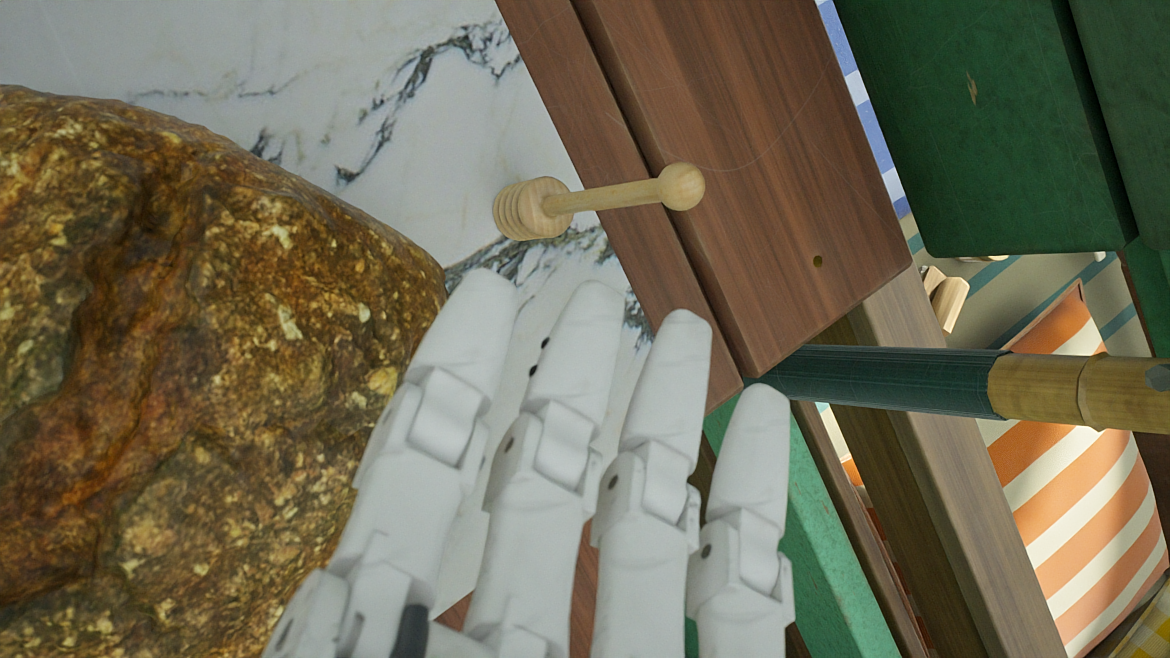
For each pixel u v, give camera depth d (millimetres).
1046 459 983
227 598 215
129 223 210
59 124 219
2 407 188
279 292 224
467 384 142
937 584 813
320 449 225
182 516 202
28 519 198
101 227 205
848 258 407
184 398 206
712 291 378
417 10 312
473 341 146
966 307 1084
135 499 197
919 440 705
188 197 223
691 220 369
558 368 156
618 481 157
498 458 151
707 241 373
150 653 209
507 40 328
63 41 267
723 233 376
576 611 787
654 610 137
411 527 121
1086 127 332
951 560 752
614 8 349
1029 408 380
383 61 308
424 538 121
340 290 236
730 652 143
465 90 321
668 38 360
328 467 227
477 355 145
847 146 404
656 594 139
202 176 227
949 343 1075
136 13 275
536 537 132
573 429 152
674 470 161
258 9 290
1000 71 345
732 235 378
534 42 335
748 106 379
